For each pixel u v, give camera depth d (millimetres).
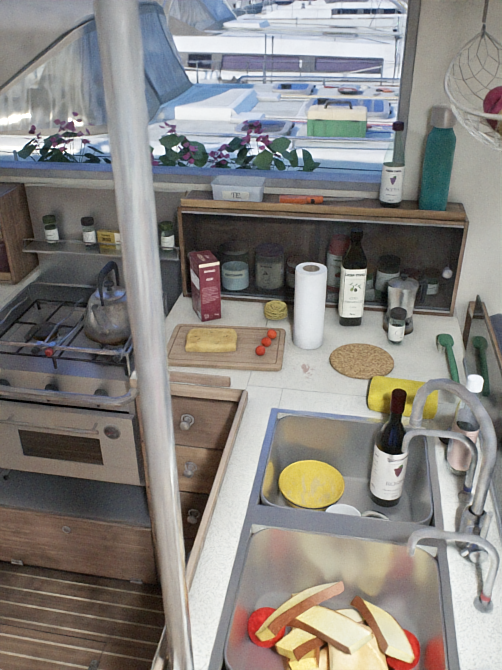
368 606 1135
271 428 1424
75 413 1790
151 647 1922
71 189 2045
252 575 1173
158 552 723
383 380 1507
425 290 1777
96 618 2011
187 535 1869
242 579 1074
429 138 1704
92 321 1818
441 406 1491
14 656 1897
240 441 1388
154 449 638
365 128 3531
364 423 1442
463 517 1106
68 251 2067
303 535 1162
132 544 1935
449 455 1284
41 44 3683
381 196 1817
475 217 1884
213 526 1175
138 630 1973
